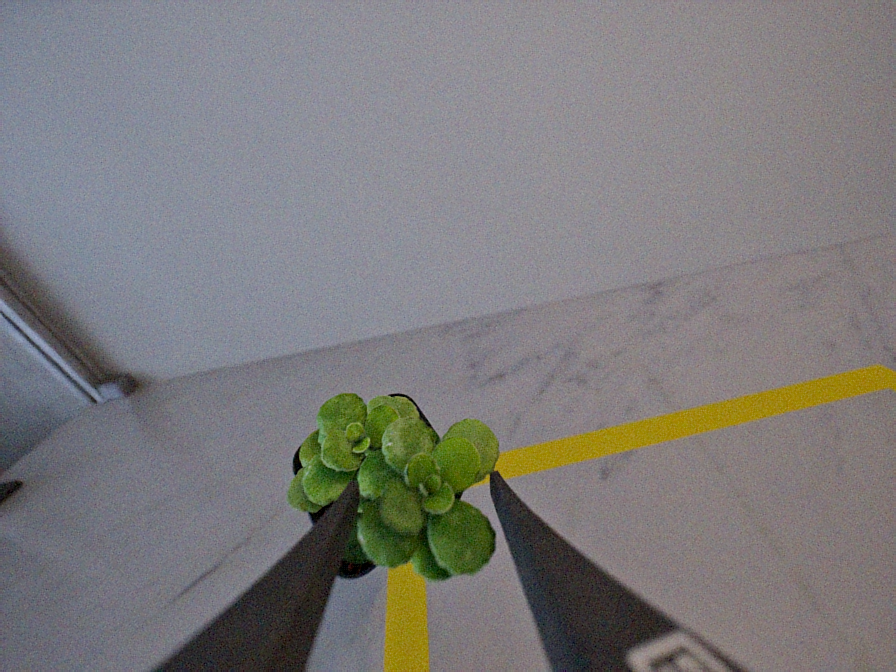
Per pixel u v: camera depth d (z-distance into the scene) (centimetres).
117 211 47.9
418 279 59.6
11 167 43.5
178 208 48.7
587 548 27.3
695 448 33.4
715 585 23.8
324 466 14.0
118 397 60.9
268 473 39.8
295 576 7.2
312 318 61.2
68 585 31.7
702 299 57.5
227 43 39.8
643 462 33.1
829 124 53.7
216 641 5.6
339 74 42.7
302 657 6.4
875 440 30.9
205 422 50.6
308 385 54.6
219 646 5.5
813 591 22.6
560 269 62.1
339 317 61.8
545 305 65.1
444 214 54.0
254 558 31.1
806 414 34.6
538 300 65.2
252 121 44.2
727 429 34.7
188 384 61.4
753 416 35.5
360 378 53.9
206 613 27.7
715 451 32.8
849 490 27.6
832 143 55.5
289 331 62.1
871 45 48.2
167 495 39.4
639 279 65.5
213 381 60.8
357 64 42.4
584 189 54.6
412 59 42.8
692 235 61.7
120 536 35.5
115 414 56.7
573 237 59.0
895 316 45.4
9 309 49.7
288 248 53.8
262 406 51.7
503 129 48.5
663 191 56.4
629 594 6.3
